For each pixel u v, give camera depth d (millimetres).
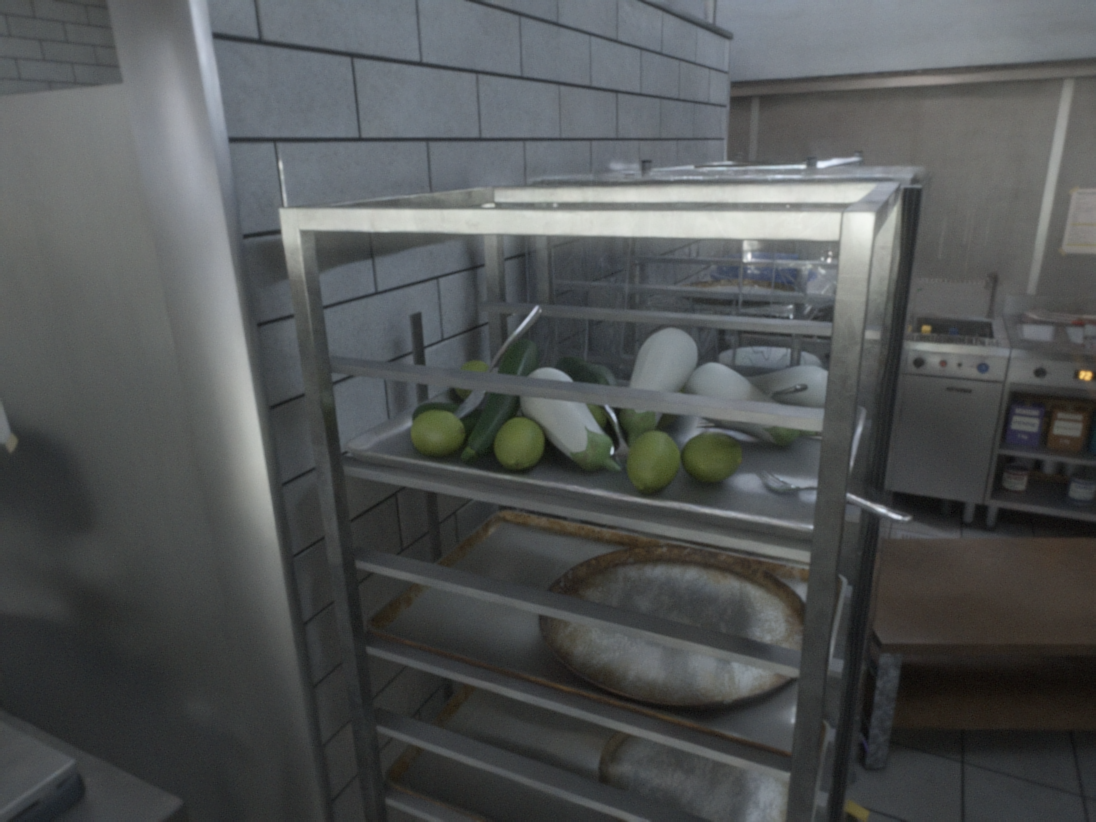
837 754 1436
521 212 728
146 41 809
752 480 886
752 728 884
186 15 774
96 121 921
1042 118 3606
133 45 819
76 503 1209
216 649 1157
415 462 927
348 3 966
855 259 614
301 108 919
